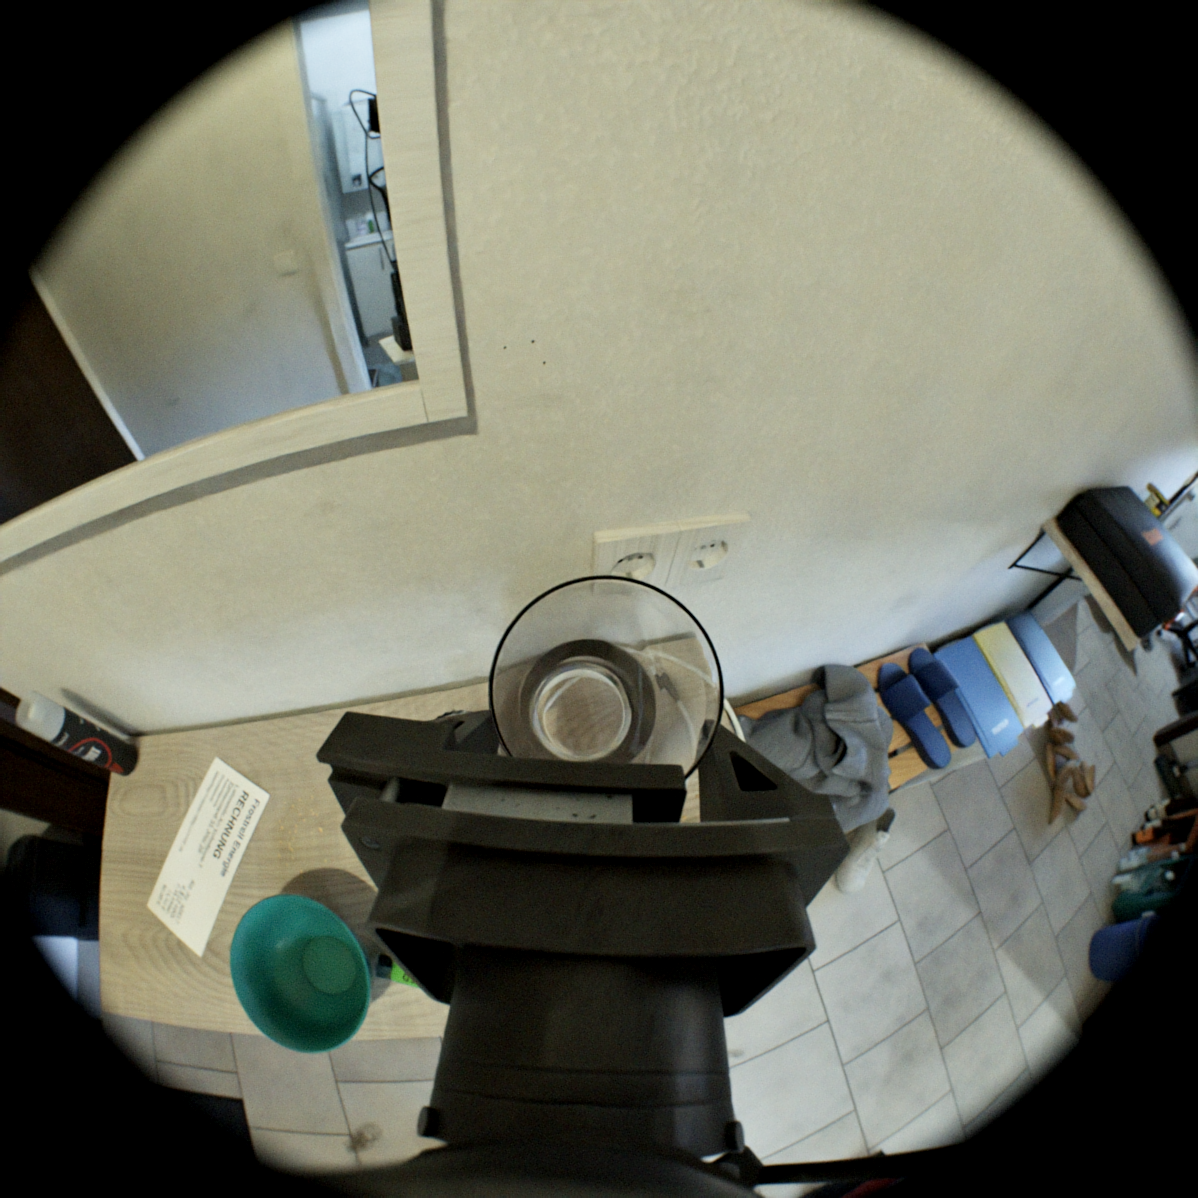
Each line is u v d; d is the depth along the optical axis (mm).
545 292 186
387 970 288
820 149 136
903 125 120
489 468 267
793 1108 647
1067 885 920
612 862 74
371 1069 678
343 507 255
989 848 1061
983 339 250
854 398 286
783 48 93
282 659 362
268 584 284
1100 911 822
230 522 231
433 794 95
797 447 318
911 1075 650
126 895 269
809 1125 607
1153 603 417
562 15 79
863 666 933
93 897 608
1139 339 254
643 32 89
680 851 74
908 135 124
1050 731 1283
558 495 302
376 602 339
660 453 293
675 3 78
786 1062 739
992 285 207
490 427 243
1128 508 524
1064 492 547
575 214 156
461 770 90
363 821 75
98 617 238
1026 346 259
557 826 79
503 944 59
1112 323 234
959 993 782
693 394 259
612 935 62
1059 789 1116
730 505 358
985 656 1012
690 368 242
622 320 208
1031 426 361
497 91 103
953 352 260
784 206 164
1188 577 424
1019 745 1286
